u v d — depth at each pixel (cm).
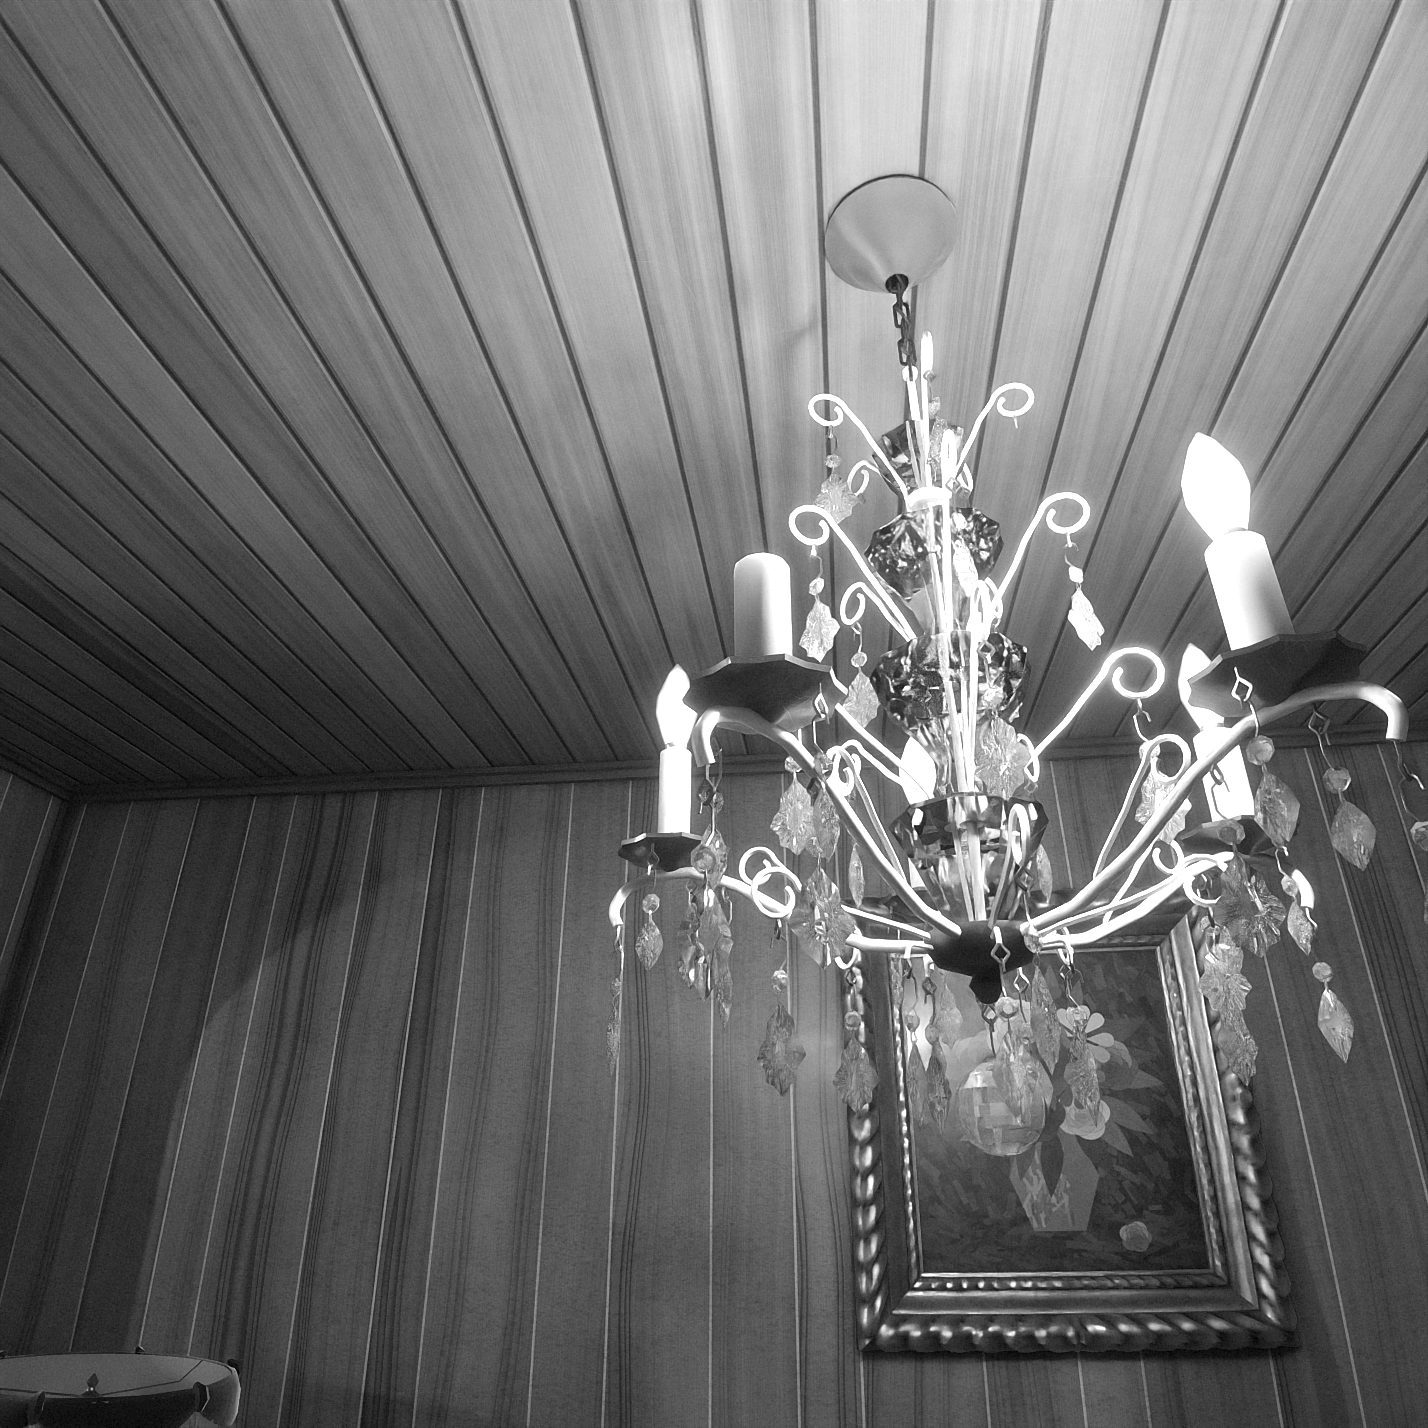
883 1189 157.8
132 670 169.0
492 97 78.4
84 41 73.1
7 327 99.4
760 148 82.5
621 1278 160.6
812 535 132.8
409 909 197.4
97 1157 181.7
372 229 89.7
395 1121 177.8
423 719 186.0
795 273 94.3
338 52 74.7
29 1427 115.4
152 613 151.7
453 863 200.8
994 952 53.3
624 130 81.1
